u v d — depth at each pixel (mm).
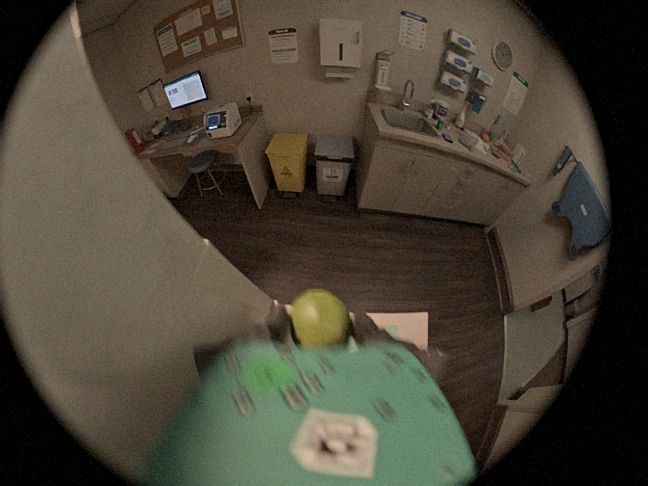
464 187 1039
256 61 1039
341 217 1622
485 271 1115
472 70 604
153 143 1411
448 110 918
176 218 111
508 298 789
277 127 1570
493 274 1071
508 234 968
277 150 1350
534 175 576
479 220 1274
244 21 735
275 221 1645
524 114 512
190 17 611
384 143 974
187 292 123
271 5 628
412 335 356
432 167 1006
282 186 1693
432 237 1418
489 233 1268
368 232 1513
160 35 672
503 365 488
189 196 1942
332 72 1019
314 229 1570
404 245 1408
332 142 1374
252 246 1513
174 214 108
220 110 1048
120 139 55
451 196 1158
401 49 755
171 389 78
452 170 964
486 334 774
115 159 55
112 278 57
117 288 59
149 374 64
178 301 111
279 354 69
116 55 622
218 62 1031
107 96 802
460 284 1117
